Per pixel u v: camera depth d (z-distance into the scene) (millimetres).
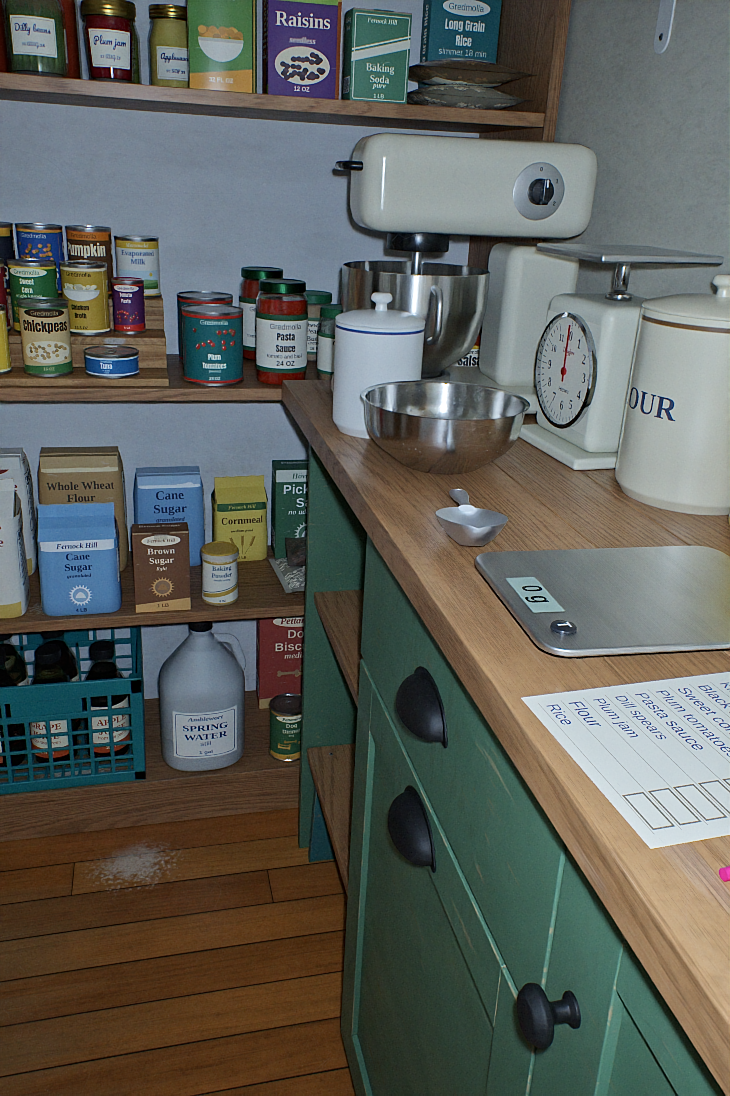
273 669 1944
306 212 1693
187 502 1745
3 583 1536
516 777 623
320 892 1646
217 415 1796
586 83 1368
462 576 746
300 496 1817
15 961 1480
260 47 1578
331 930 1566
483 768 685
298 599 1683
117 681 1640
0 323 1412
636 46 1232
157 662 1966
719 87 1064
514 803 629
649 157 1209
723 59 1056
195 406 1779
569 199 1197
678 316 864
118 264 1584
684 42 1128
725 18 1051
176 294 1694
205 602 1649
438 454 955
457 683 736
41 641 1871
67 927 1548
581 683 595
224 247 1683
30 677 1895
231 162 1633
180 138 1601
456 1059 808
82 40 1517
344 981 1254
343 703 1650
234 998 1432
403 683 824
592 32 1346
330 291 1756
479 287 1205
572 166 1183
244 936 1545
